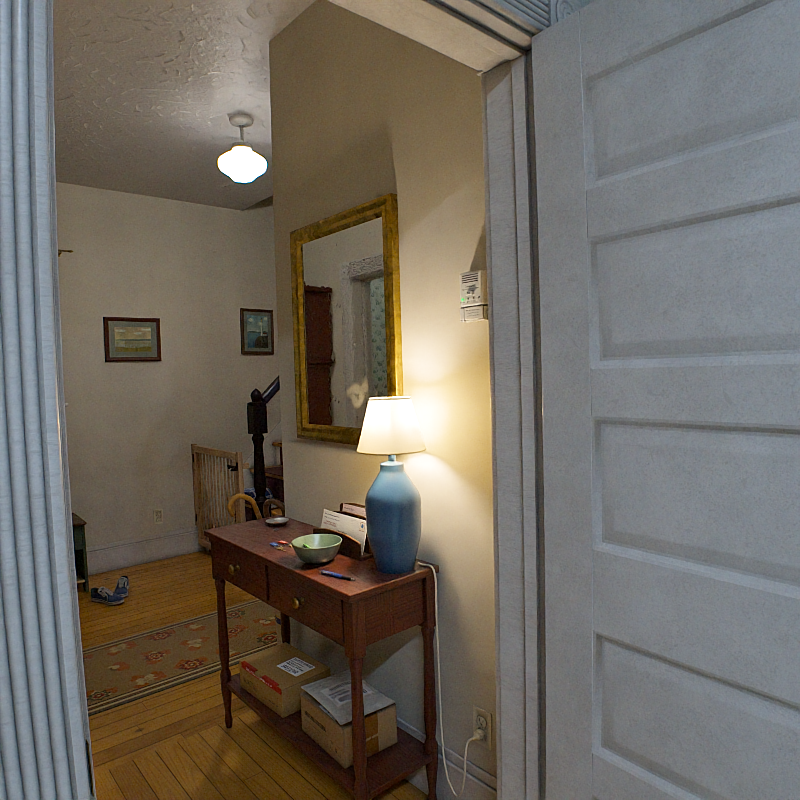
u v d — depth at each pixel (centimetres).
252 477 489.9
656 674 100.5
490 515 160.7
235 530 219.0
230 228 475.9
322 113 210.3
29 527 57.8
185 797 184.5
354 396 201.7
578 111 106.8
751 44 82.8
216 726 224.5
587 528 110.2
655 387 98.0
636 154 98.9
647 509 100.7
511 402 128.4
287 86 227.2
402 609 167.1
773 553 84.6
